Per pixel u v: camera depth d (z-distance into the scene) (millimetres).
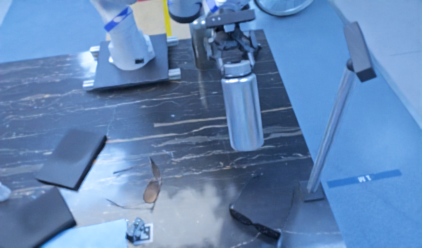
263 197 955
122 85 1298
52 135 1167
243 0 871
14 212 961
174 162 1056
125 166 1059
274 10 2821
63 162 1065
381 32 2522
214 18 799
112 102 1252
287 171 1005
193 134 1124
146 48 1310
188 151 1080
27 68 1424
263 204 941
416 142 1857
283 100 1196
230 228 902
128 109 1222
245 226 903
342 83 622
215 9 873
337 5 2802
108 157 1087
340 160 1817
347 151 1851
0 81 1380
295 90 2189
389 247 1502
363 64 518
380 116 1995
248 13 808
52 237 910
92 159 1072
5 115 1248
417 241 1510
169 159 1065
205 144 1093
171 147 1095
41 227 924
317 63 2346
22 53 2677
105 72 1314
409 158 1793
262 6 2611
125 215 950
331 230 879
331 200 1669
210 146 1086
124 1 1058
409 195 1656
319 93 2155
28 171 1074
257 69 1314
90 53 1461
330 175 1761
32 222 936
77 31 2827
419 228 1547
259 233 888
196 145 1093
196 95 1244
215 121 1155
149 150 1094
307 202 935
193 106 1209
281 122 1130
